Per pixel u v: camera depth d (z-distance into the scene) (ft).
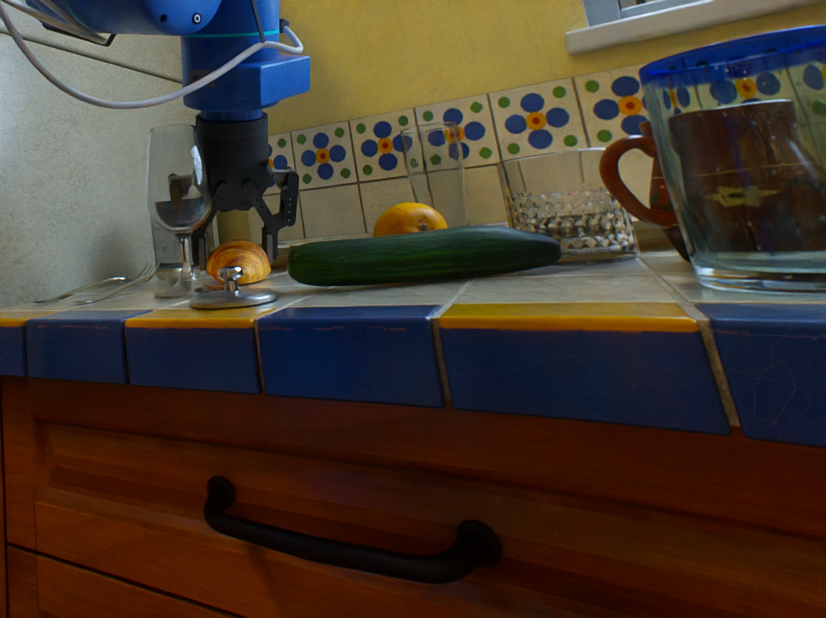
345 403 1.163
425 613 1.051
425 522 1.066
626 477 0.916
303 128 3.293
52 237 2.326
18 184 2.232
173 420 1.383
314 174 3.190
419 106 2.930
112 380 1.332
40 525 1.586
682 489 0.882
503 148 2.688
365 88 3.116
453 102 2.828
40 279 2.233
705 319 0.798
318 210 3.156
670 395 0.798
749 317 0.775
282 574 1.201
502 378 0.906
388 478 1.128
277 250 2.041
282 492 1.221
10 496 1.660
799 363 0.739
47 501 1.585
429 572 0.937
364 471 1.154
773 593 0.830
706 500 0.868
